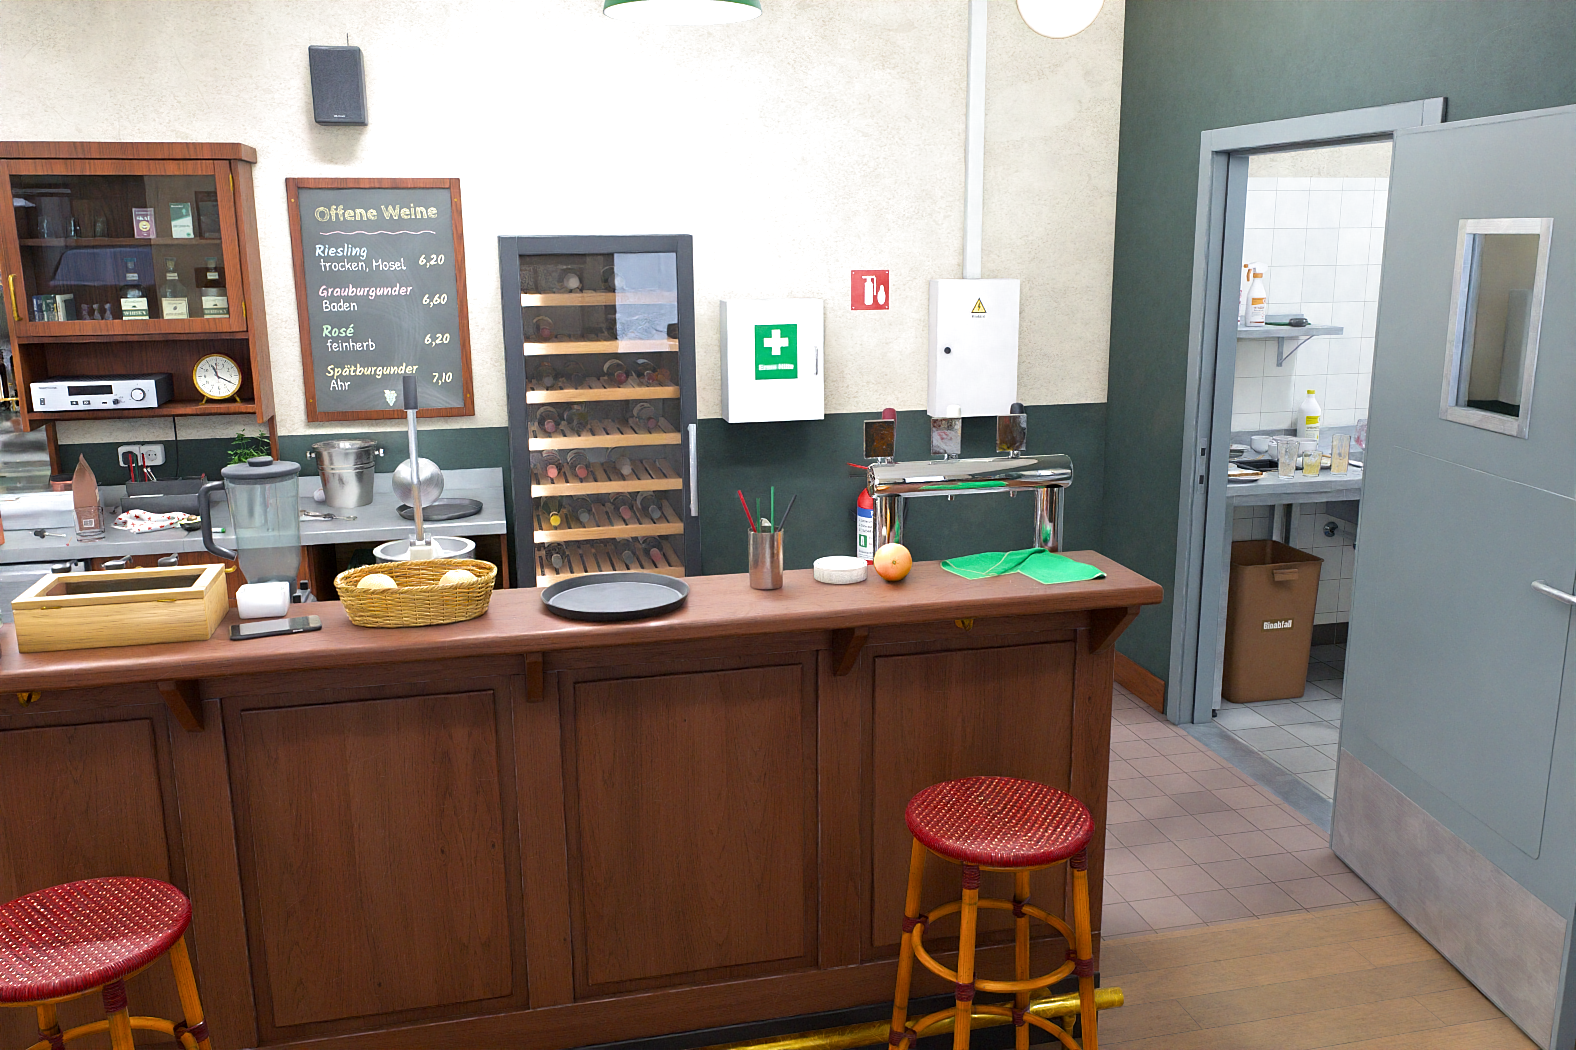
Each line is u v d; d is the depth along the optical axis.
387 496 4.595
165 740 2.383
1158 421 4.849
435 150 4.469
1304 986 3.162
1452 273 3.148
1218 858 3.807
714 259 4.767
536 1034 2.659
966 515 5.215
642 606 2.415
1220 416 4.570
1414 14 3.407
